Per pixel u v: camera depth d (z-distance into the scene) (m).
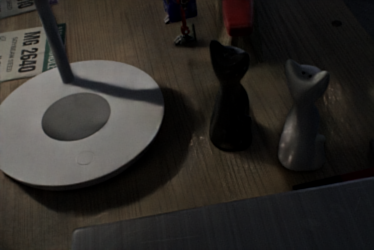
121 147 0.535
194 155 0.540
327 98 0.576
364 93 0.575
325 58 0.622
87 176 0.513
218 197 0.500
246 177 0.513
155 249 0.346
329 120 0.553
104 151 0.534
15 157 0.542
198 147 0.547
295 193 0.365
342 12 0.681
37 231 0.496
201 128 0.565
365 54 0.619
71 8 0.758
